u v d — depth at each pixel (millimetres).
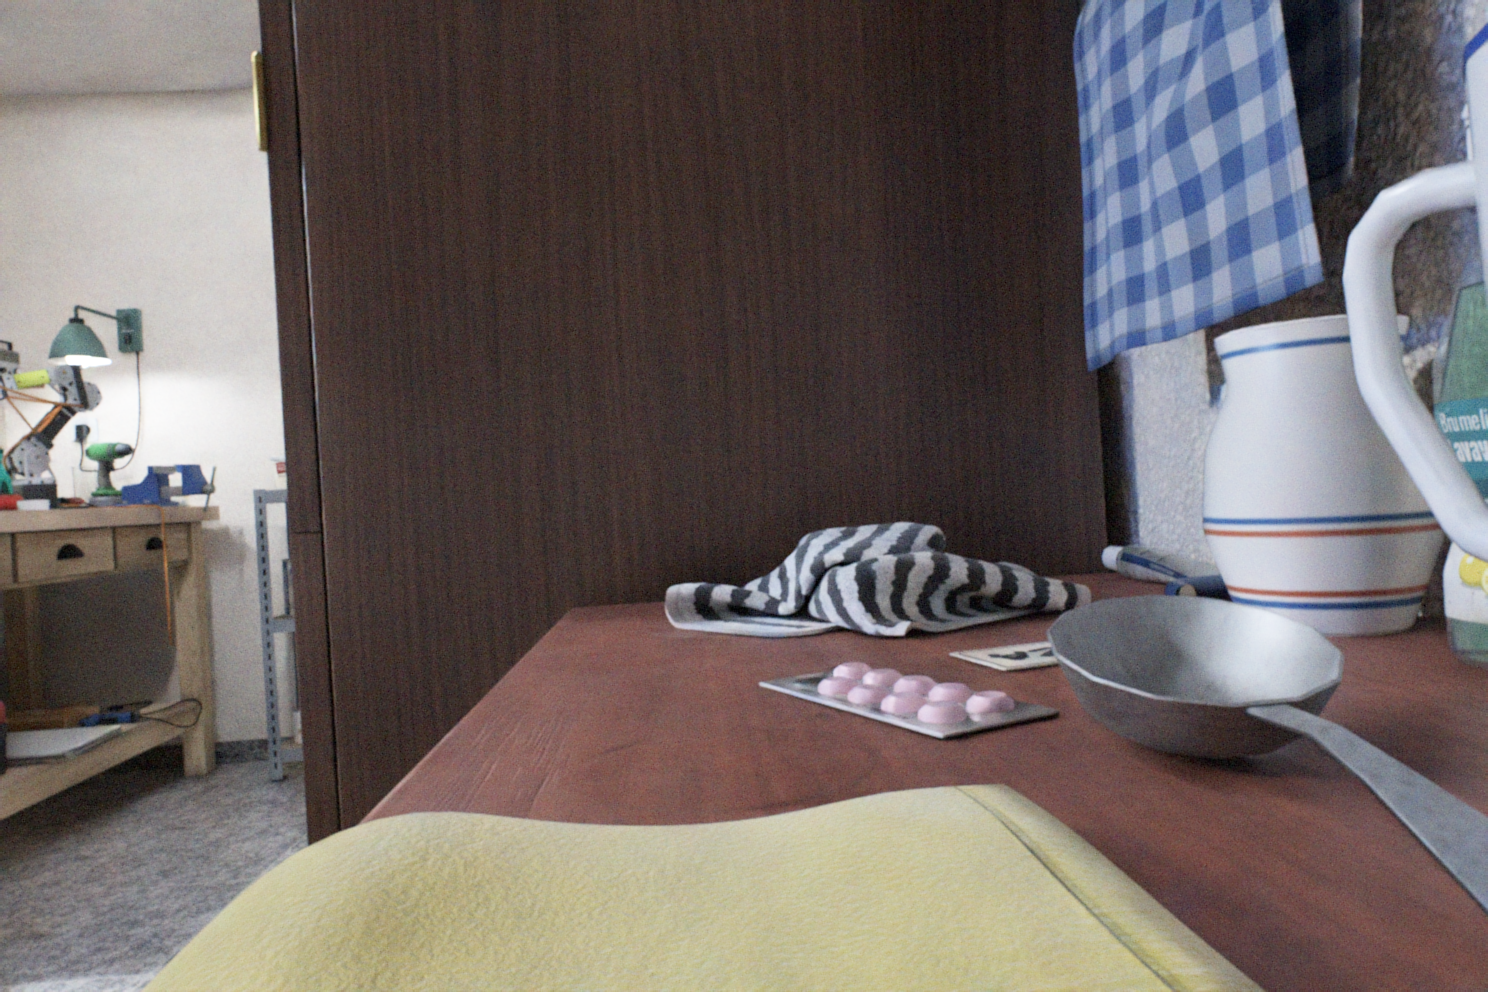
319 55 694
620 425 707
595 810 223
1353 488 369
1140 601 283
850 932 134
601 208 706
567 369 705
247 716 3452
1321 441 374
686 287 710
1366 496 368
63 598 3414
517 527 702
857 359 718
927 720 278
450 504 699
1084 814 202
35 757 2519
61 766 2592
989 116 724
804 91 716
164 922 2100
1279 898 158
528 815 222
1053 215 727
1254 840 183
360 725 695
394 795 244
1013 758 245
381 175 697
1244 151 443
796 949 132
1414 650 348
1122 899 134
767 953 132
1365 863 170
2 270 3403
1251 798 206
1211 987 110
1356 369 258
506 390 702
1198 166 475
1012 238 725
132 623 3428
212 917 2112
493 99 702
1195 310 490
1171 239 500
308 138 694
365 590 696
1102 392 769
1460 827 152
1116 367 742
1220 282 468
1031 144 726
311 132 694
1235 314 457
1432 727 250
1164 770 228
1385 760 172
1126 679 271
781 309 714
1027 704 292
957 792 188
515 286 702
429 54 699
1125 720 229
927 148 721
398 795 244
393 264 697
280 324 694
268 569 3165
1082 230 728
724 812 216
